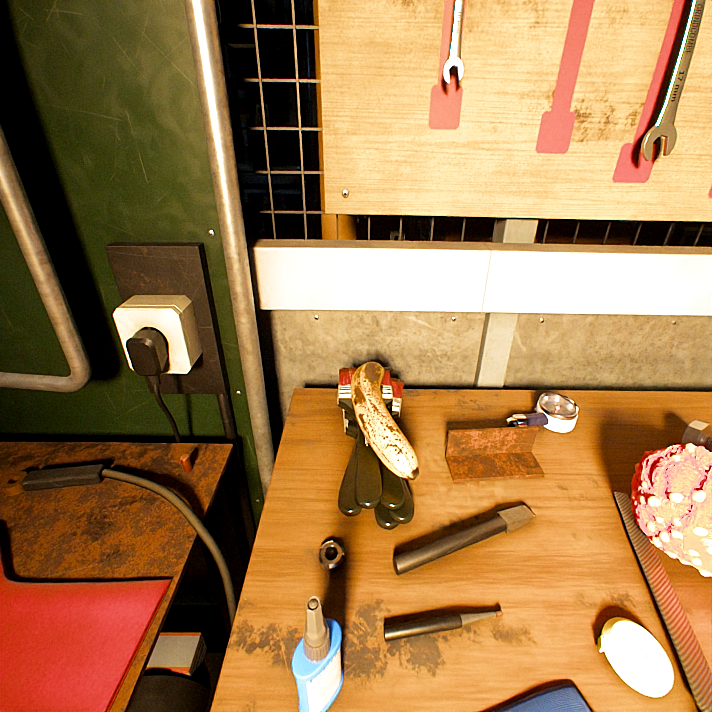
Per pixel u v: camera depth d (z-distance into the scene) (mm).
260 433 585
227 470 639
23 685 302
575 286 527
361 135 463
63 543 413
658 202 501
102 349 529
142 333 438
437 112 451
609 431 519
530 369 670
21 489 468
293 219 3915
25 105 392
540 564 358
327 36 417
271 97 6982
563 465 465
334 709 266
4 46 367
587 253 506
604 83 438
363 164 478
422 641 303
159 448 537
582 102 447
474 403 569
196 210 442
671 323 629
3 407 575
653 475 349
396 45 421
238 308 487
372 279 522
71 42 368
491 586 340
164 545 412
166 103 392
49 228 451
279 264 511
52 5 354
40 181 426
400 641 302
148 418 587
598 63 429
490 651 297
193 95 389
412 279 522
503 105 448
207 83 373
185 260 452
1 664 313
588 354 656
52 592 362
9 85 383
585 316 622
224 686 276
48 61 374
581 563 359
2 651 321
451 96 444
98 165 419
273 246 504
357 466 395
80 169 421
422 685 278
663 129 432
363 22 411
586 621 316
